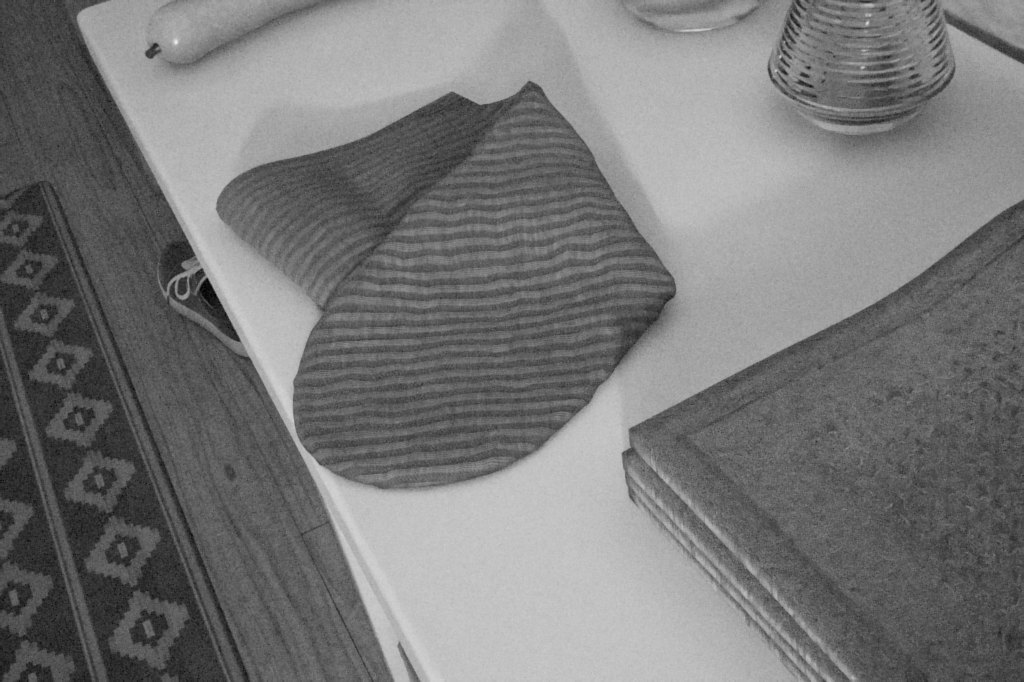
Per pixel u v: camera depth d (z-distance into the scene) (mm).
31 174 1963
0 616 1293
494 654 273
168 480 1414
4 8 2452
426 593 288
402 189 390
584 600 281
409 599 288
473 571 291
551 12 495
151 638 1247
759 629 265
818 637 243
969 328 296
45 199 1895
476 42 484
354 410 331
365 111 456
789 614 251
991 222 311
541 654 272
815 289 350
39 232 1827
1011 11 443
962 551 253
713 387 294
